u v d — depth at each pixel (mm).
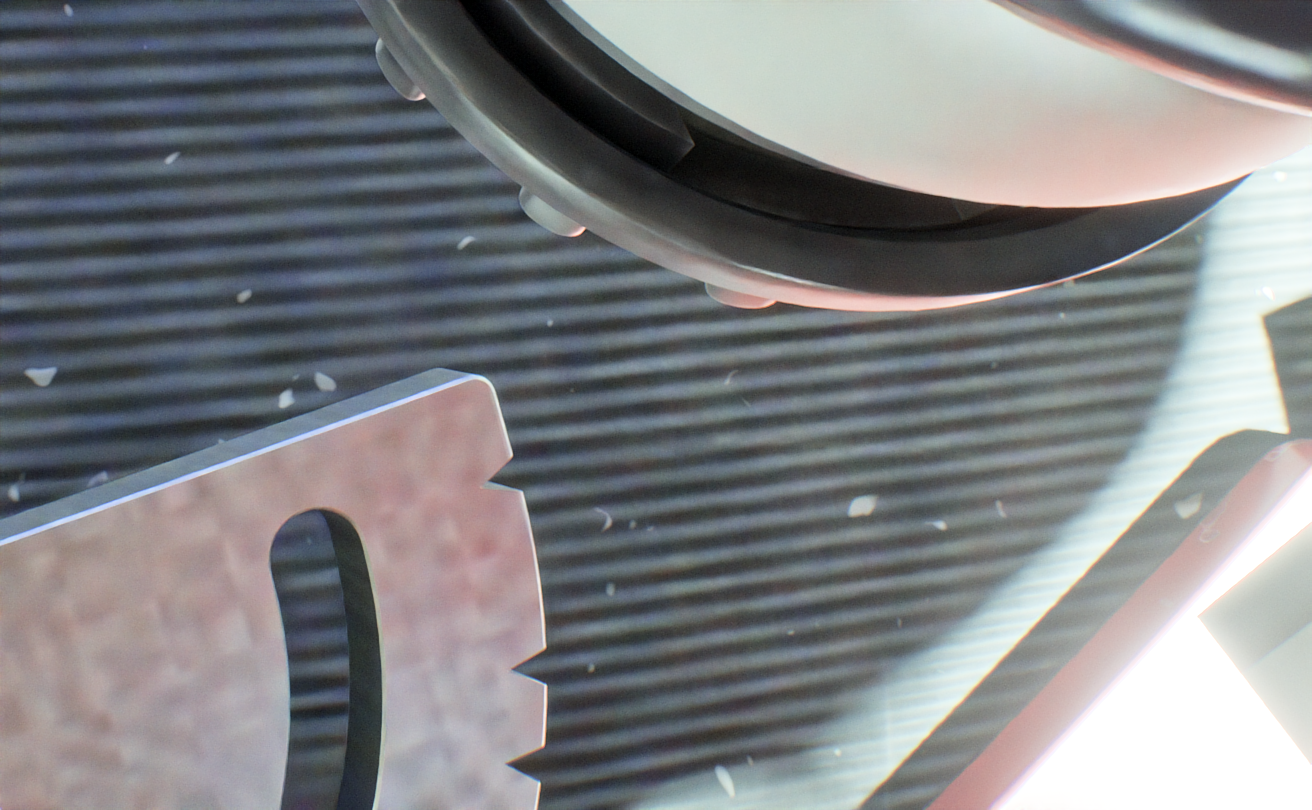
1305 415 353
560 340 311
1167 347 344
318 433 261
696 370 318
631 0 53
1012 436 334
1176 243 344
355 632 270
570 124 62
